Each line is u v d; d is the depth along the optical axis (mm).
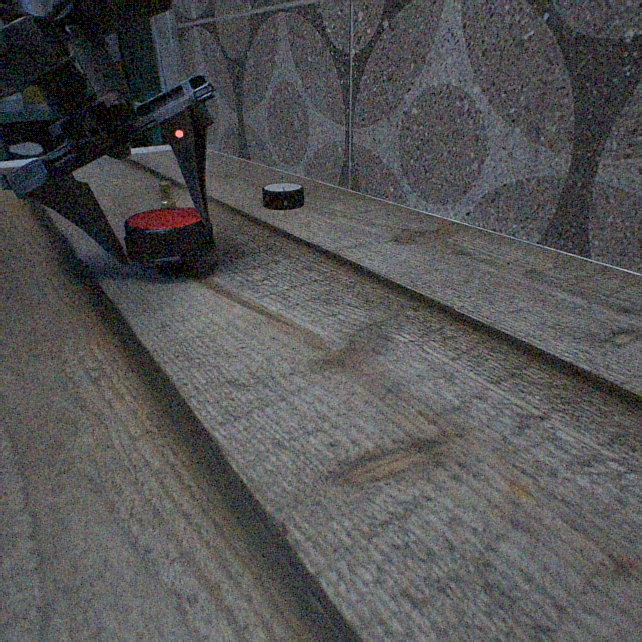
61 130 320
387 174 576
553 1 369
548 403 230
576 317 306
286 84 693
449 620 141
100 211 377
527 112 412
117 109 326
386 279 365
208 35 843
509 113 425
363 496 182
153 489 186
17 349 282
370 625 140
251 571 155
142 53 1870
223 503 180
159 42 935
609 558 158
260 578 153
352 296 339
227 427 218
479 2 418
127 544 165
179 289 355
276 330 297
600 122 367
